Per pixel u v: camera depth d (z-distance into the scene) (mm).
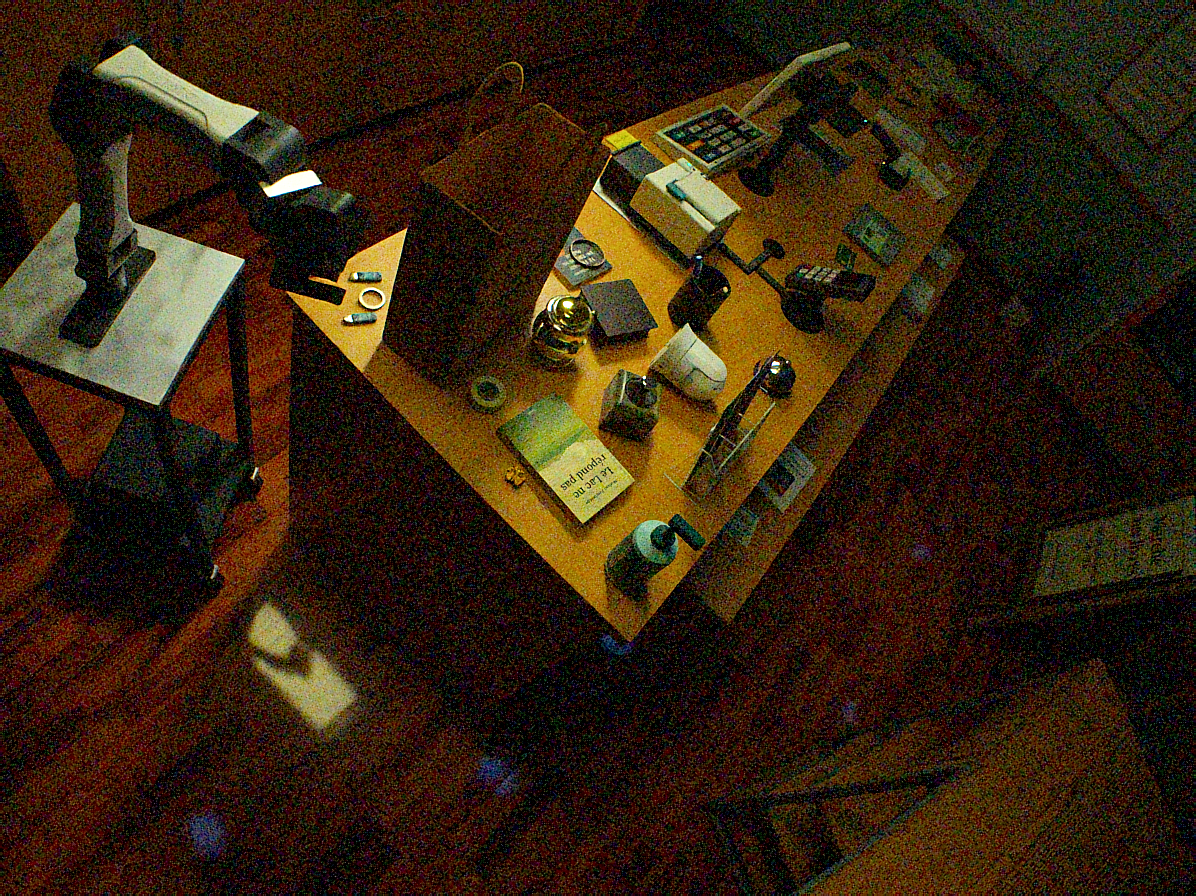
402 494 1155
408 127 2619
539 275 1089
